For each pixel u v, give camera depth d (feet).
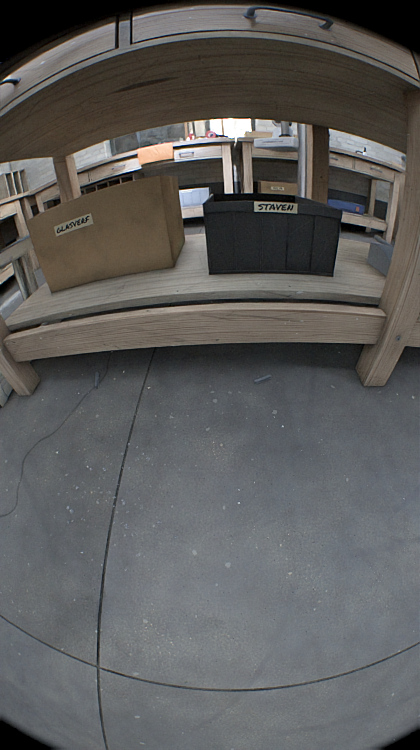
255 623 0.841
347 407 1.702
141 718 0.344
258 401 1.804
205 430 1.667
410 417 1.572
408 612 0.669
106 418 1.785
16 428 1.753
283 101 0.964
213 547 1.151
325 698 0.406
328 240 1.439
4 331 1.601
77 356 2.365
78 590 0.938
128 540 1.180
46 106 0.416
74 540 1.154
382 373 1.693
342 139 4.400
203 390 1.913
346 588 0.895
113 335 1.601
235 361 2.113
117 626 0.816
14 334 1.622
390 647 0.543
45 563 1.021
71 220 1.454
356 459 1.416
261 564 1.067
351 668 0.526
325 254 1.526
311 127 1.534
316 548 1.086
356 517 1.165
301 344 2.223
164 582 1.019
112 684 0.520
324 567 1.005
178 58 0.333
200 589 0.992
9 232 5.875
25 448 1.610
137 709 0.400
